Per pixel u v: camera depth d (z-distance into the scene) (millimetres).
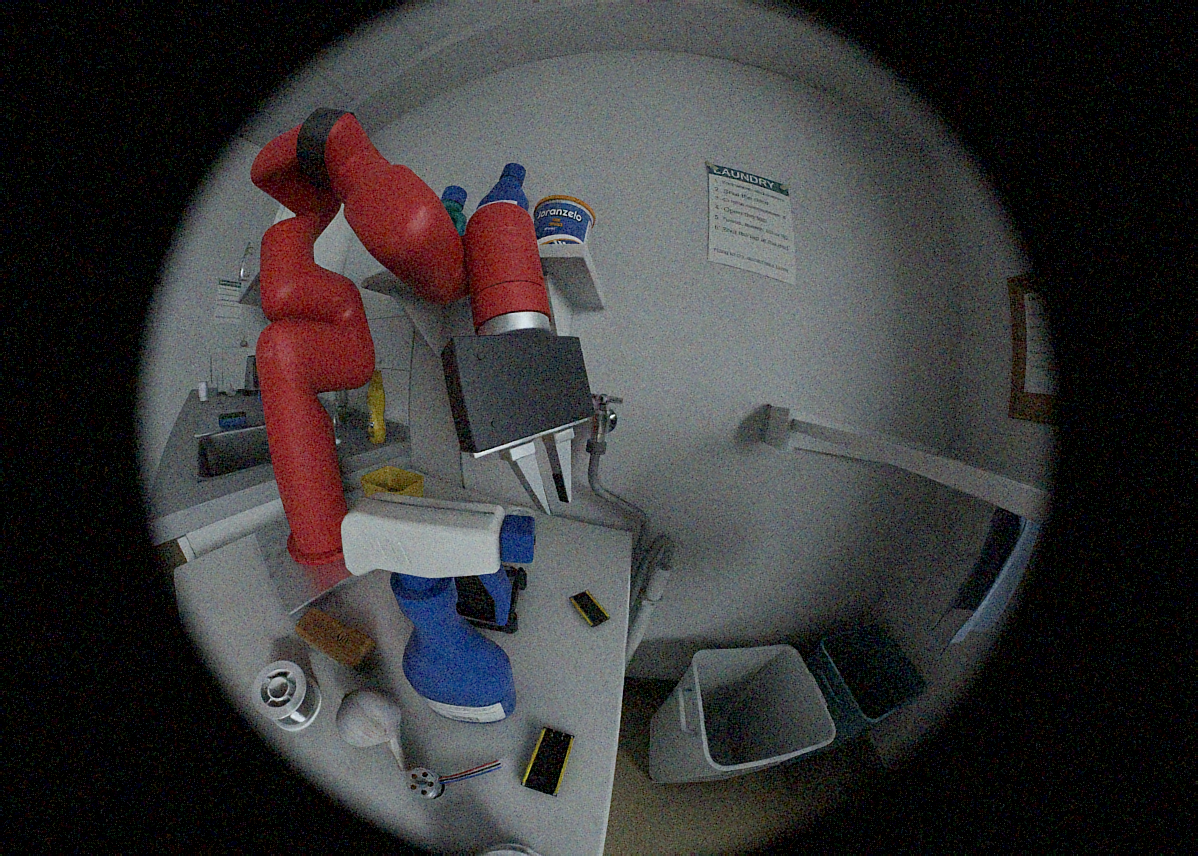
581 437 482
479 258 167
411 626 162
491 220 161
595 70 304
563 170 398
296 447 148
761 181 328
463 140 408
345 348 203
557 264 265
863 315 338
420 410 542
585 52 278
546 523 433
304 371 147
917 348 305
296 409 145
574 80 323
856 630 347
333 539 187
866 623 410
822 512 419
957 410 273
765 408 417
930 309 269
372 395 447
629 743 374
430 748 56
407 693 93
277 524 163
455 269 183
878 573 399
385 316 516
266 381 113
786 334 387
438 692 75
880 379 349
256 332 645
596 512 502
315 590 126
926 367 303
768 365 404
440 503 88
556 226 289
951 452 287
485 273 168
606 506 496
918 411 327
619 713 123
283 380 126
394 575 78
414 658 78
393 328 516
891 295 305
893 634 276
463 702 80
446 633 84
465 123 394
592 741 95
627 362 448
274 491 192
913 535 359
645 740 382
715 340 415
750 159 321
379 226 102
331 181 107
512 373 185
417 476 411
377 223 101
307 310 162
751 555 462
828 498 413
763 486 438
